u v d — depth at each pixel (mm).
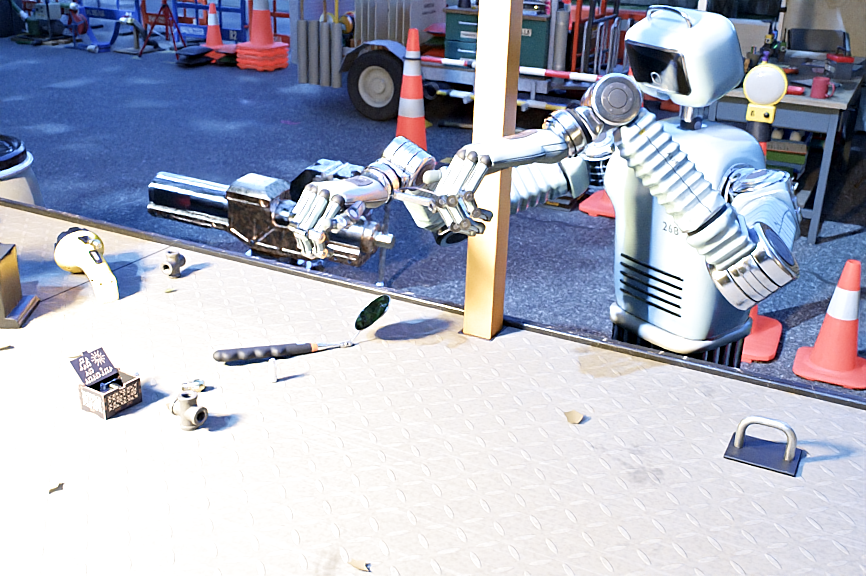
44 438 1236
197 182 4335
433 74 7272
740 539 1083
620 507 1134
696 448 1263
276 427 1281
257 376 1413
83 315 1594
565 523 1102
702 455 1247
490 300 1536
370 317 1516
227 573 1003
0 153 2640
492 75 1412
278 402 1343
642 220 1707
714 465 1225
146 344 1500
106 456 1202
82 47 10365
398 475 1184
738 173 1565
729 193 1540
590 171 1805
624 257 1771
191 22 10973
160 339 1519
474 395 1380
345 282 1739
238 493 1137
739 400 1389
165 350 1483
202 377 1405
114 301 1652
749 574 1026
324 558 1031
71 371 1409
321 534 1070
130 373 1329
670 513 1126
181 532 1064
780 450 1254
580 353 1518
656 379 1443
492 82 1415
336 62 7525
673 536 1085
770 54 6066
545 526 1096
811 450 1266
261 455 1216
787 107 4860
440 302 1661
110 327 1554
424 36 7502
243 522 1085
